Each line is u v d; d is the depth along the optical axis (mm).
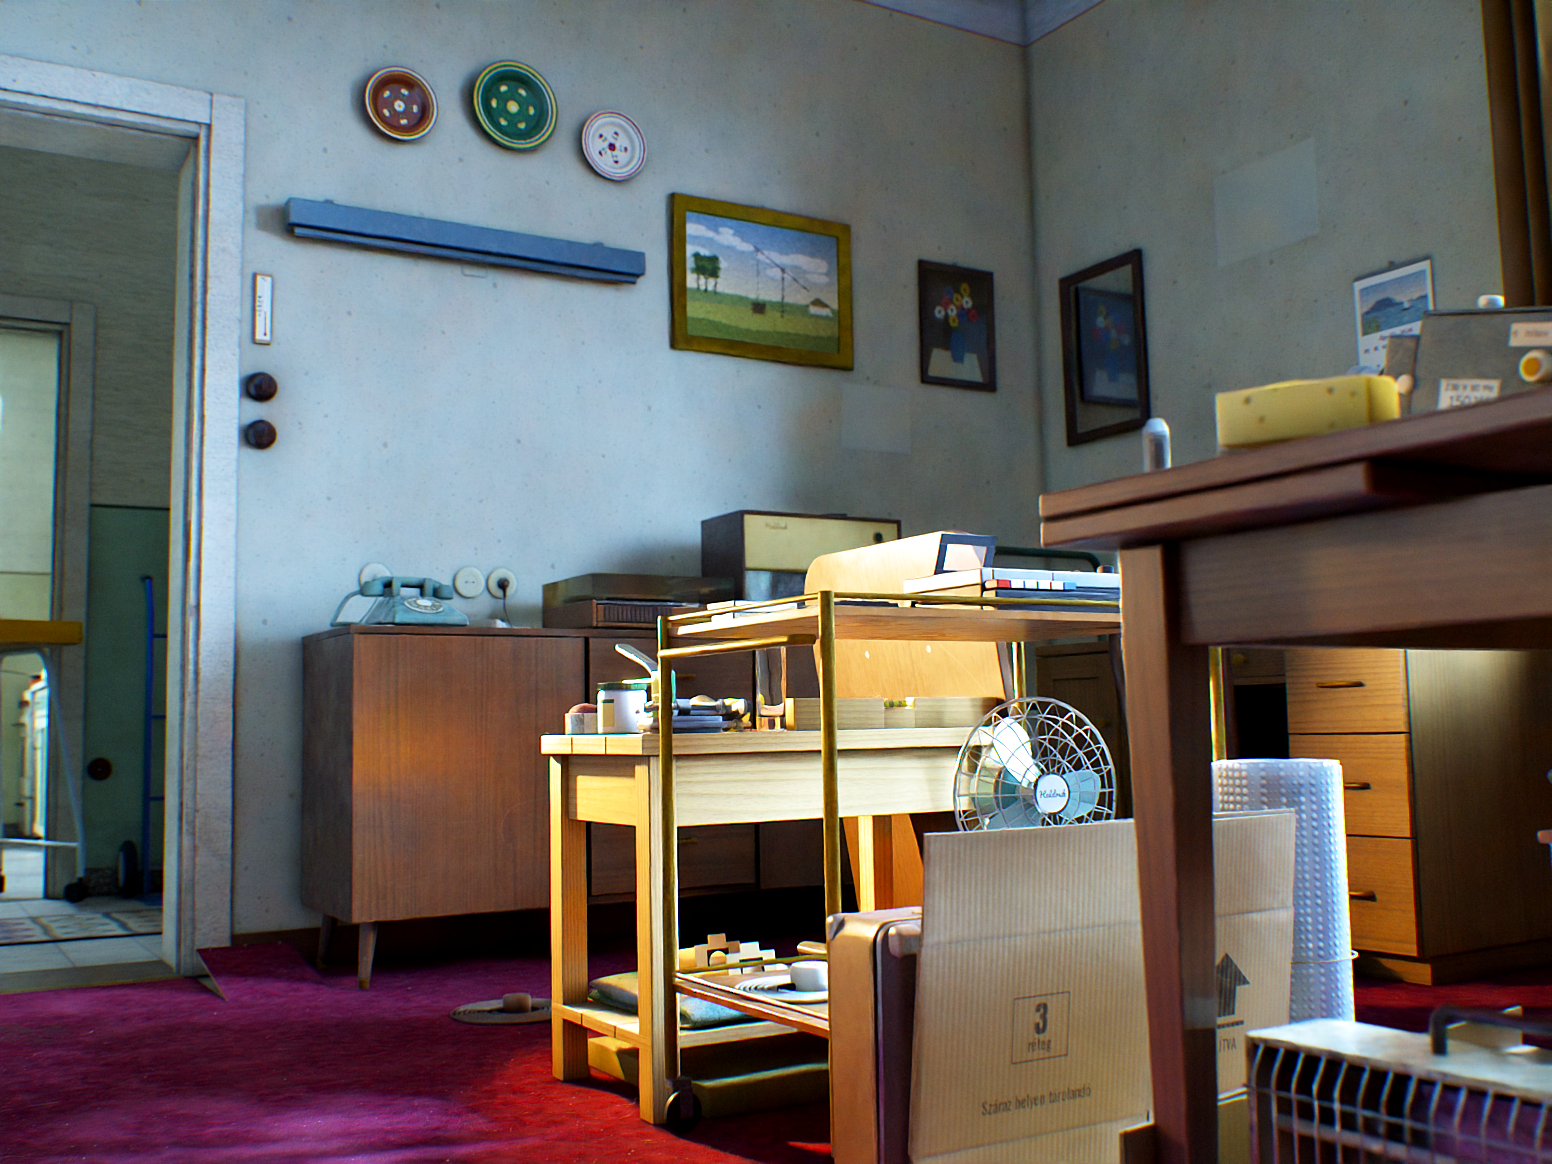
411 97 3980
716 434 4375
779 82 4614
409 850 3314
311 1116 2186
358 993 3231
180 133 3699
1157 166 4604
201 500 3609
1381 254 3897
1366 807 3140
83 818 5313
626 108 4327
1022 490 4955
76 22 3570
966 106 4996
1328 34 4063
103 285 5523
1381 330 3882
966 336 4890
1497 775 3213
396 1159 1957
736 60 4540
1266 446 1130
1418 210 3805
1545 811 3291
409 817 3322
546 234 4157
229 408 3659
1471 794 3160
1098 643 3856
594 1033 2762
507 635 3506
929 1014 1529
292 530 3721
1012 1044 1584
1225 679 3379
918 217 4843
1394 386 1138
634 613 3707
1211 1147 1254
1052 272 5005
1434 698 3126
